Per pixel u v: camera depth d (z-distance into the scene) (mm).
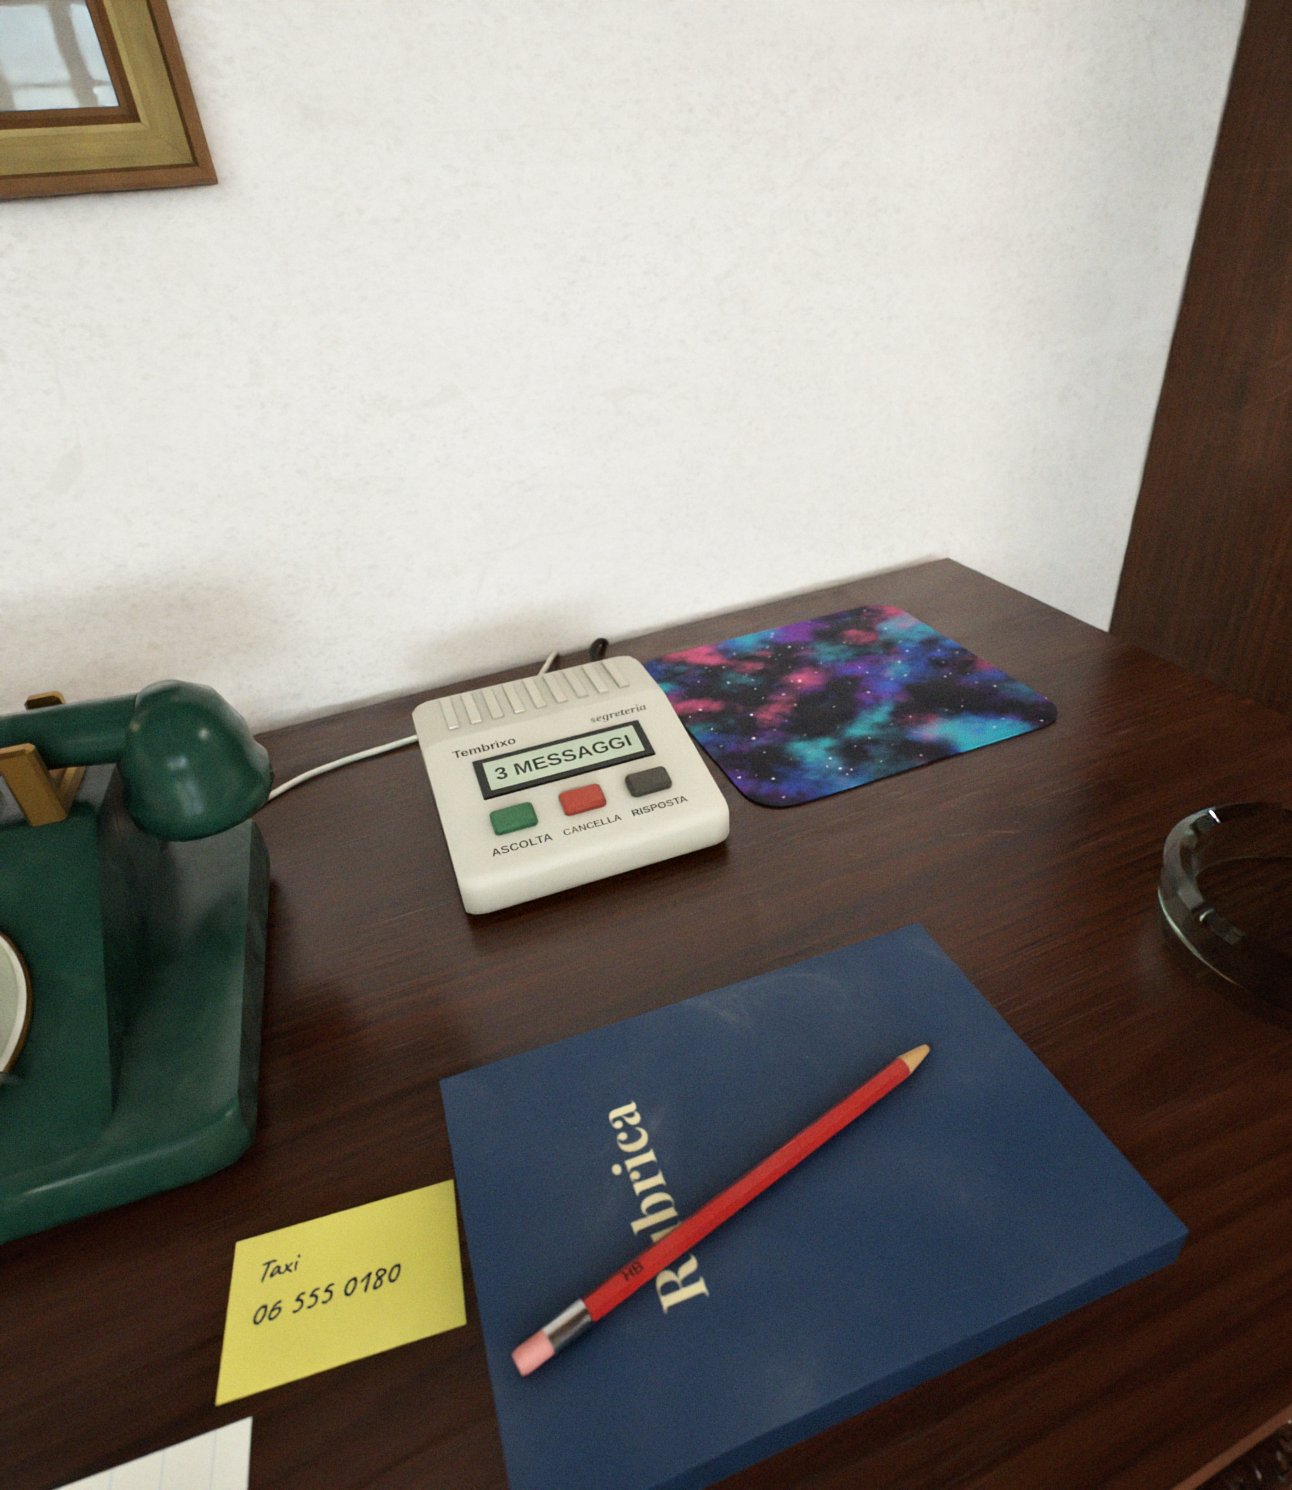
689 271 594
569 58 511
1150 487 847
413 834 497
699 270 597
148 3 411
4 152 418
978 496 786
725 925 420
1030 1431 246
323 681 626
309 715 633
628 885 449
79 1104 314
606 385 608
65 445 500
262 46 455
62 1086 316
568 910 437
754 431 669
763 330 635
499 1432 255
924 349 694
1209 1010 360
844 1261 271
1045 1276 263
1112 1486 235
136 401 504
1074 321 739
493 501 614
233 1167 331
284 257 501
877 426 710
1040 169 662
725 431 660
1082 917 408
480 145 513
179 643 575
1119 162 686
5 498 501
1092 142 669
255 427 535
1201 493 801
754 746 545
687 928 421
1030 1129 303
